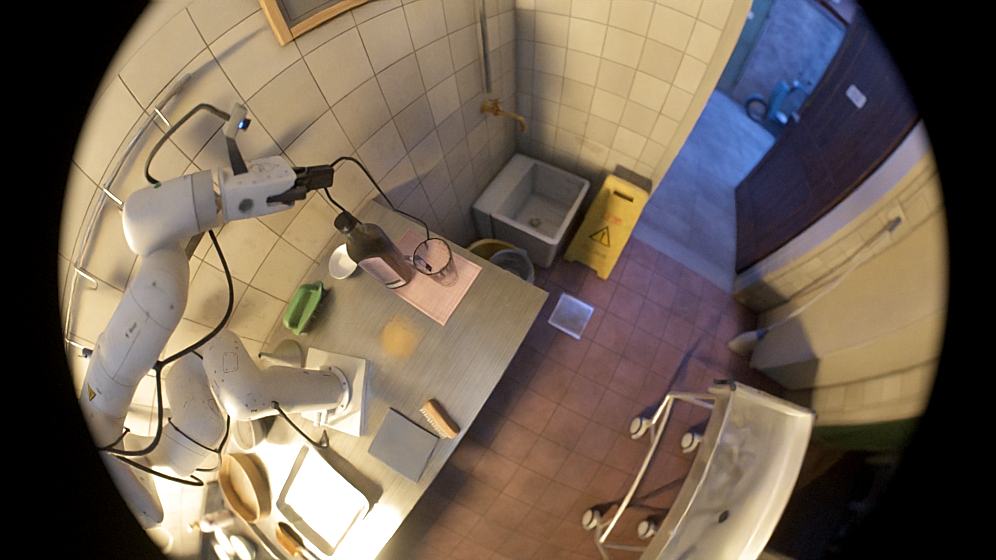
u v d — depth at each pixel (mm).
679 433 1121
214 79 177
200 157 230
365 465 441
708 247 1578
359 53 416
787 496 316
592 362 1337
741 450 516
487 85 865
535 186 1688
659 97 788
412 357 545
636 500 983
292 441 449
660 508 933
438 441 470
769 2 892
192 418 151
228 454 358
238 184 188
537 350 1380
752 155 2027
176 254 144
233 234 366
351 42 379
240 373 238
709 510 443
